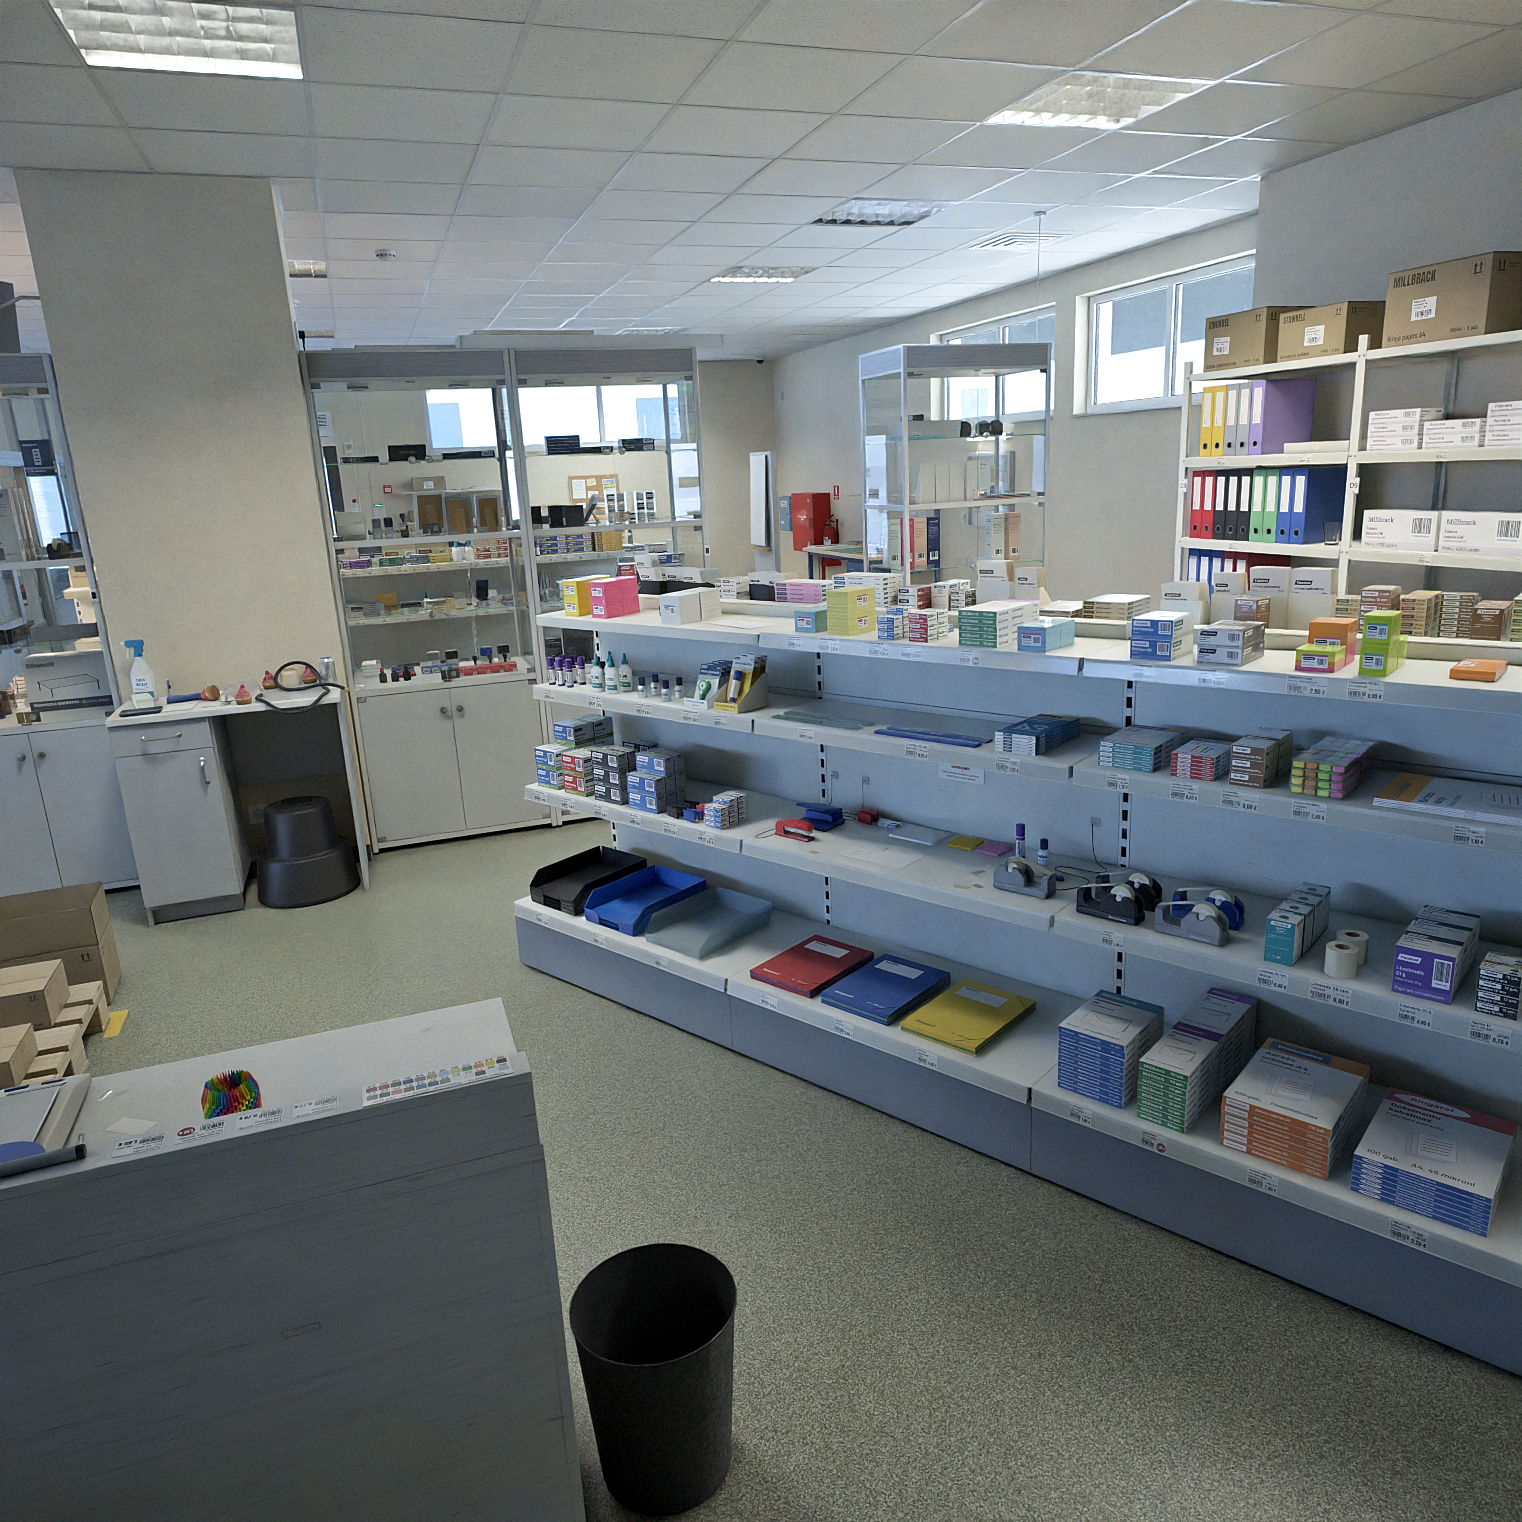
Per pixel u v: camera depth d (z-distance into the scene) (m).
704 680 3.424
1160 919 2.501
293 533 4.835
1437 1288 2.144
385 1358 1.580
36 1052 3.275
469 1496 1.680
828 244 6.441
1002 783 3.096
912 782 3.301
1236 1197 2.379
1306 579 2.645
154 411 4.556
